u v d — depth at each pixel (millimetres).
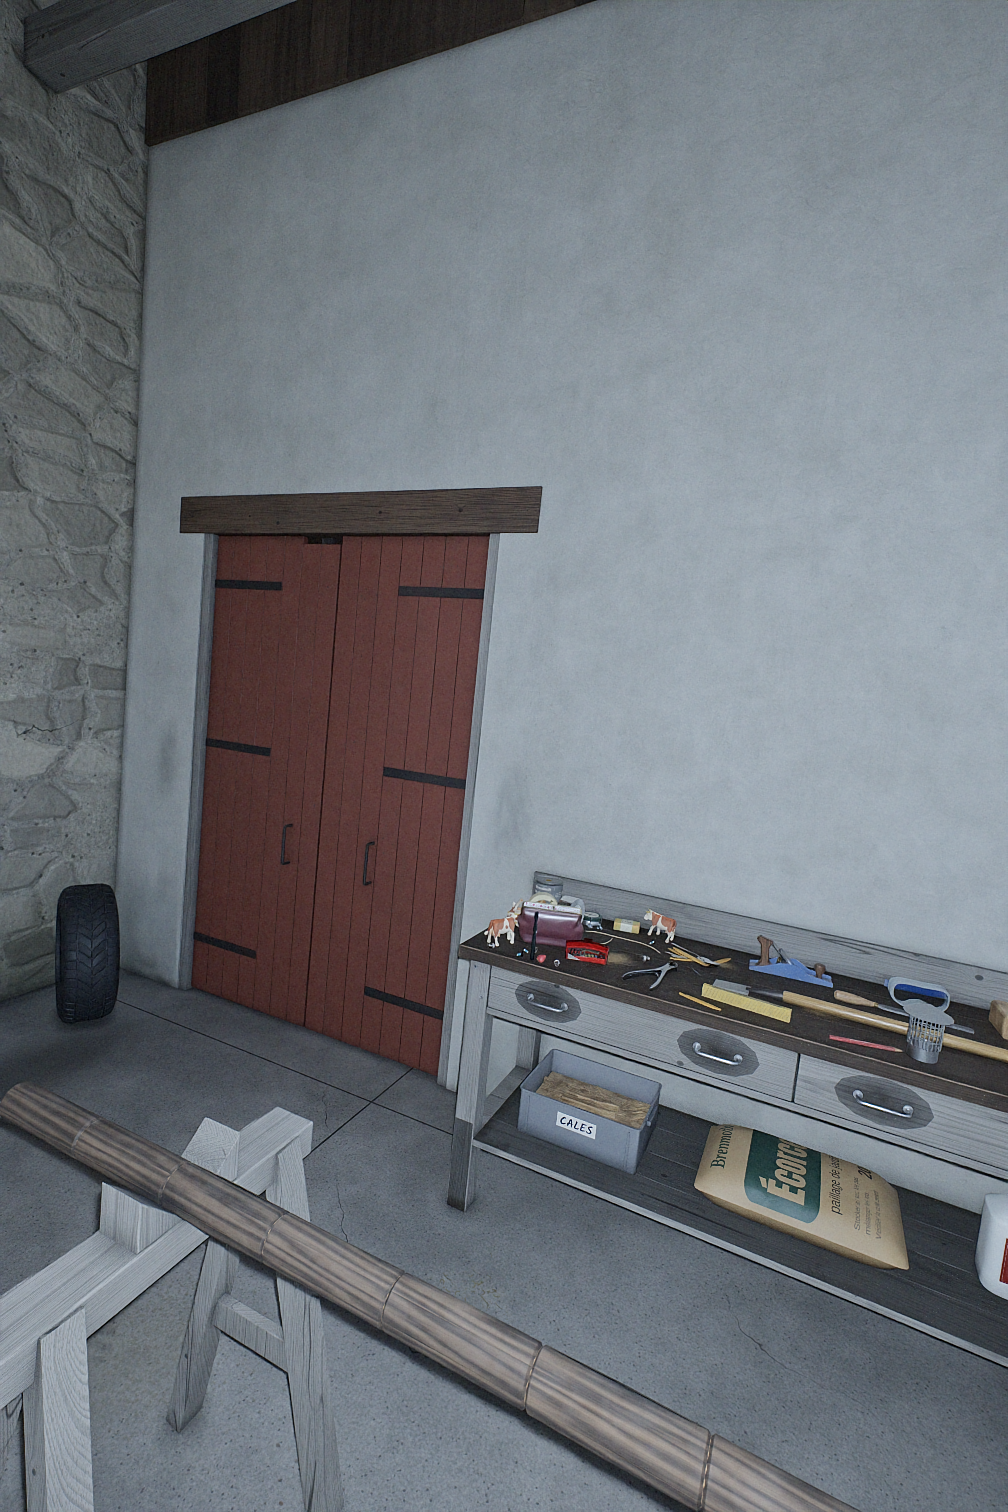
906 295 2127
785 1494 783
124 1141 1229
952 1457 1663
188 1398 1520
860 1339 1947
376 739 3053
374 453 2948
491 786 2785
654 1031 1970
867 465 2188
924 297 2108
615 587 2539
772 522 2309
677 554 2441
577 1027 2067
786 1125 2372
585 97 2511
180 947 3574
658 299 2433
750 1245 1909
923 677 2148
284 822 3292
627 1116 2308
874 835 2223
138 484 3547
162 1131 2498
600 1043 2039
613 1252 2156
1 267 2916
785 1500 778
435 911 2964
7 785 3191
